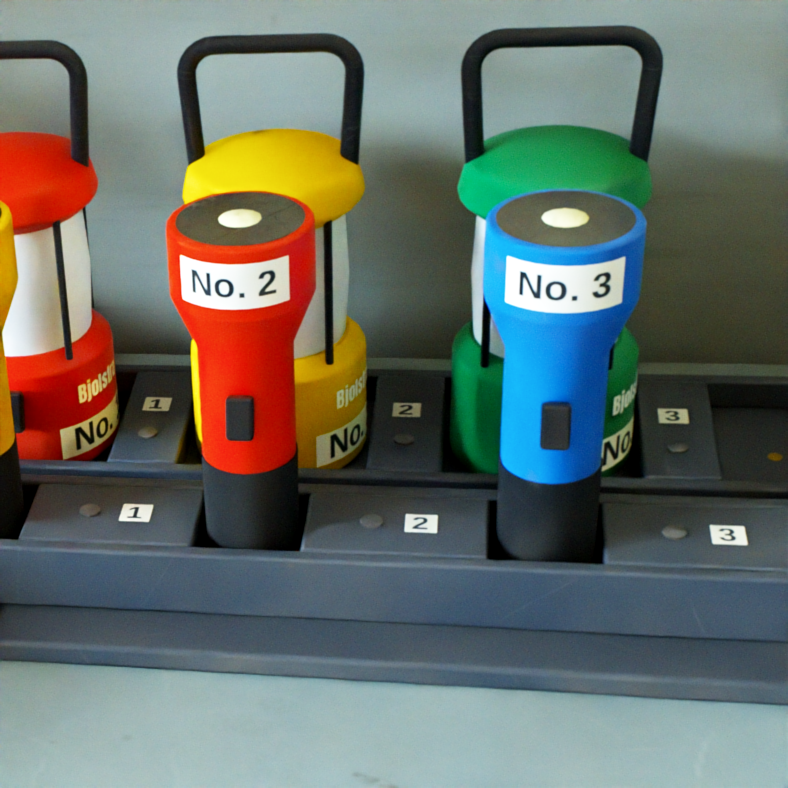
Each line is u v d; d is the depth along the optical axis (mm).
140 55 989
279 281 736
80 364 915
